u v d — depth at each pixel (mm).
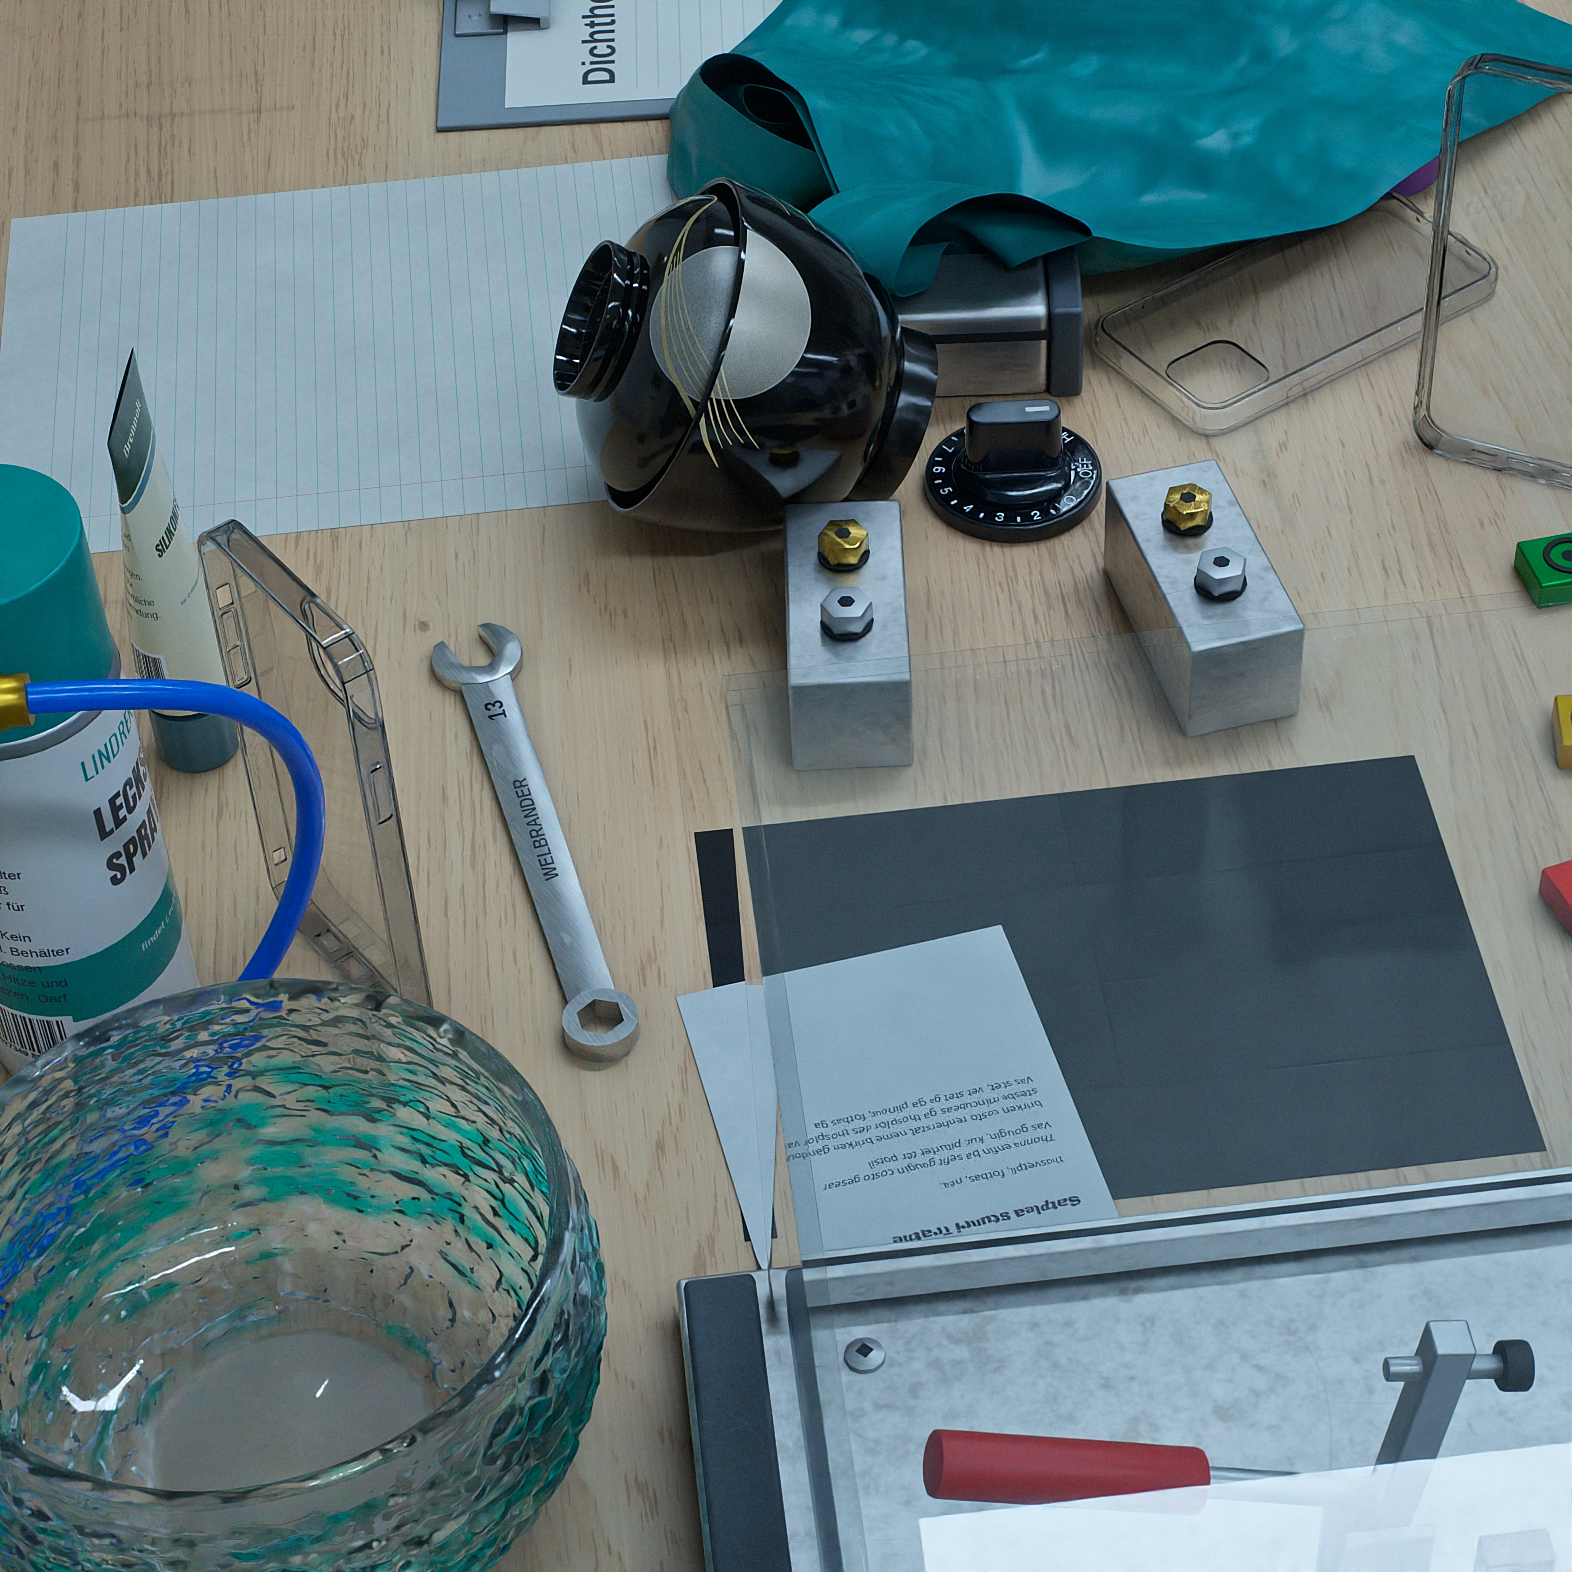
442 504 1267
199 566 1136
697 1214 1034
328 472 1282
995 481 1246
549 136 1428
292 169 1419
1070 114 1390
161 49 1486
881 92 1363
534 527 1256
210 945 1119
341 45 1482
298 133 1437
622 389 1180
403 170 1415
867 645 1146
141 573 1103
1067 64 1432
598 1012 1089
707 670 1199
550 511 1262
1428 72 1399
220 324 1348
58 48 1490
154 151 1432
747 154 1342
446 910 1125
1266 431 1276
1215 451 1270
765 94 1437
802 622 1155
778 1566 901
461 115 1436
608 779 1164
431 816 1155
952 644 1203
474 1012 1094
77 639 964
